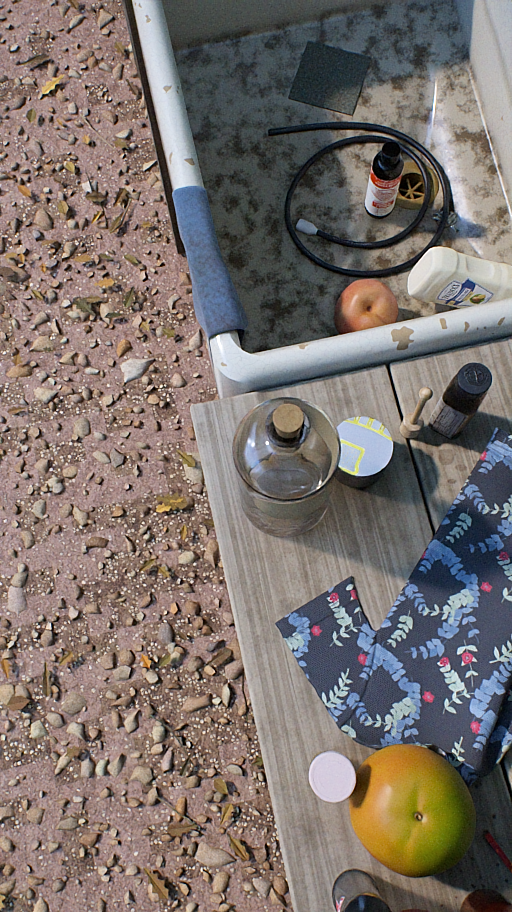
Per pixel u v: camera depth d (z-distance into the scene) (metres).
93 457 1.805
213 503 0.884
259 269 1.161
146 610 1.725
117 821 1.629
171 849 1.615
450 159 1.197
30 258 1.922
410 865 0.725
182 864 1.608
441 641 0.843
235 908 1.589
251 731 1.667
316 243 1.170
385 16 1.253
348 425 0.852
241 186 1.192
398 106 1.218
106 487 1.787
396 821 0.722
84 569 1.745
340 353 0.899
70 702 1.674
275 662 0.844
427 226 1.173
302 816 0.809
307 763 0.821
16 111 2.009
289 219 1.171
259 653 0.846
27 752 1.661
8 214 1.948
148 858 1.612
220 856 1.602
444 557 0.864
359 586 0.861
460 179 1.189
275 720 0.830
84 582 1.738
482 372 0.789
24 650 1.709
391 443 0.846
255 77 1.233
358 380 0.916
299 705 0.833
